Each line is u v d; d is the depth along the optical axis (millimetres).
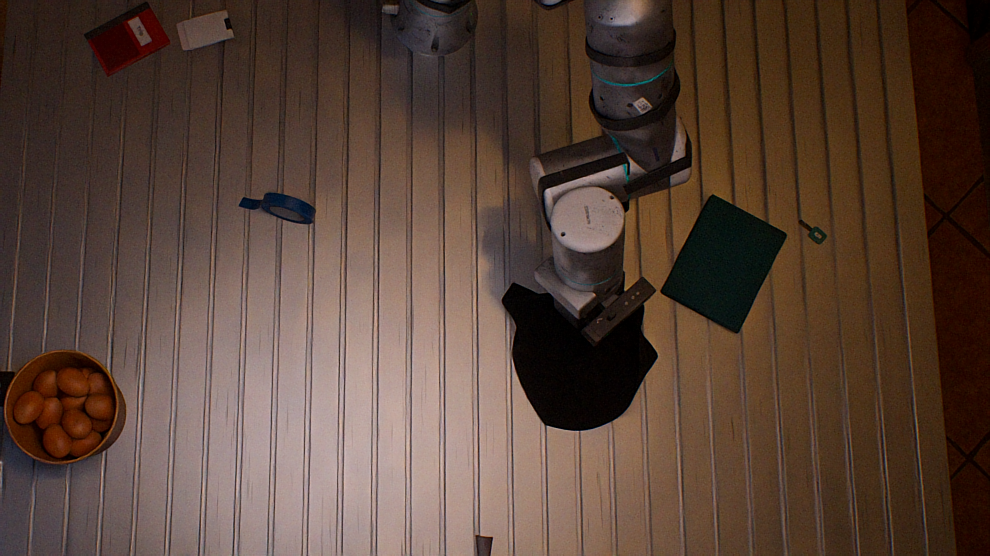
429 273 1815
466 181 1846
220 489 1745
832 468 1752
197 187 1843
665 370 1783
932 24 2866
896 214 1840
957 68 2842
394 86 1879
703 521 1736
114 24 1890
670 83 1336
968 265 2739
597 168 1431
